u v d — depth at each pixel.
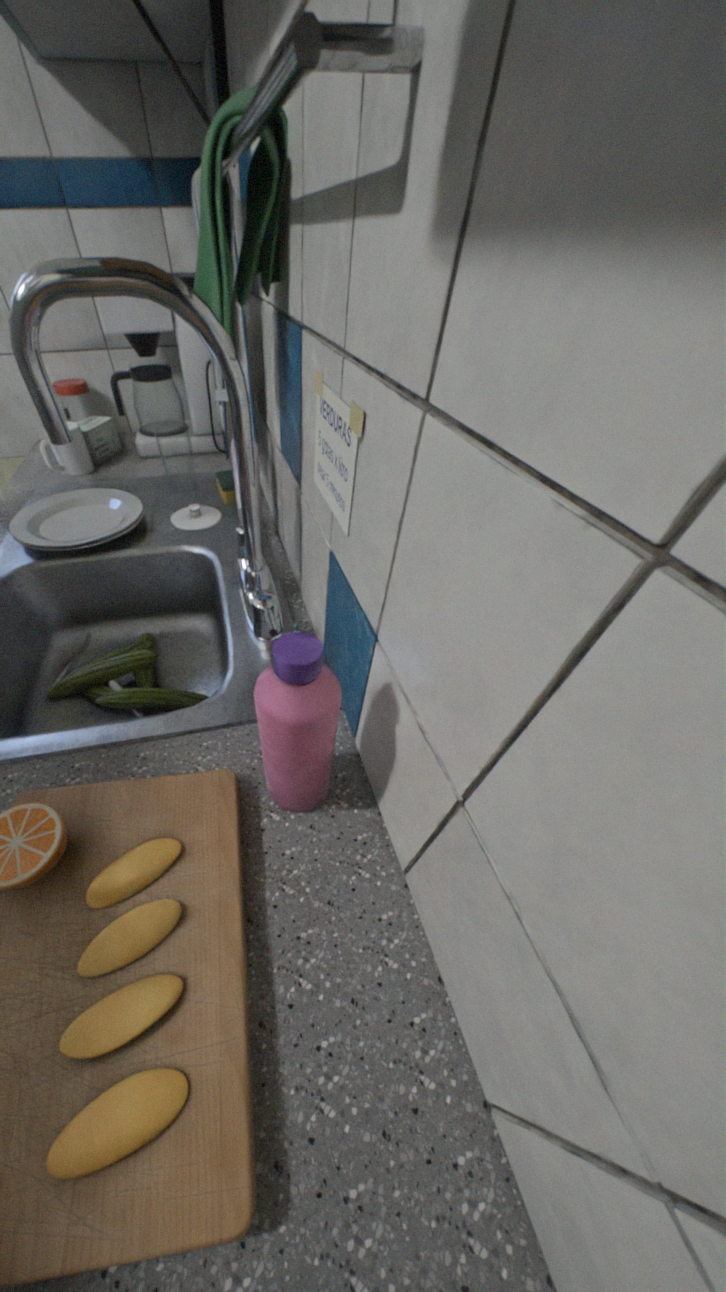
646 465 0.098
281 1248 0.213
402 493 0.227
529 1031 0.189
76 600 0.735
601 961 0.138
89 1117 0.223
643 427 0.097
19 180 0.777
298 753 0.286
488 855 0.201
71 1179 0.216
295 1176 0.230
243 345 0.570
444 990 0.285
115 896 0.304
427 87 0.153
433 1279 0.206
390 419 0.227
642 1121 0.132
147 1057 0.248
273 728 0.269
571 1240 0.182
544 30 0.105
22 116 0.726
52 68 0.697
